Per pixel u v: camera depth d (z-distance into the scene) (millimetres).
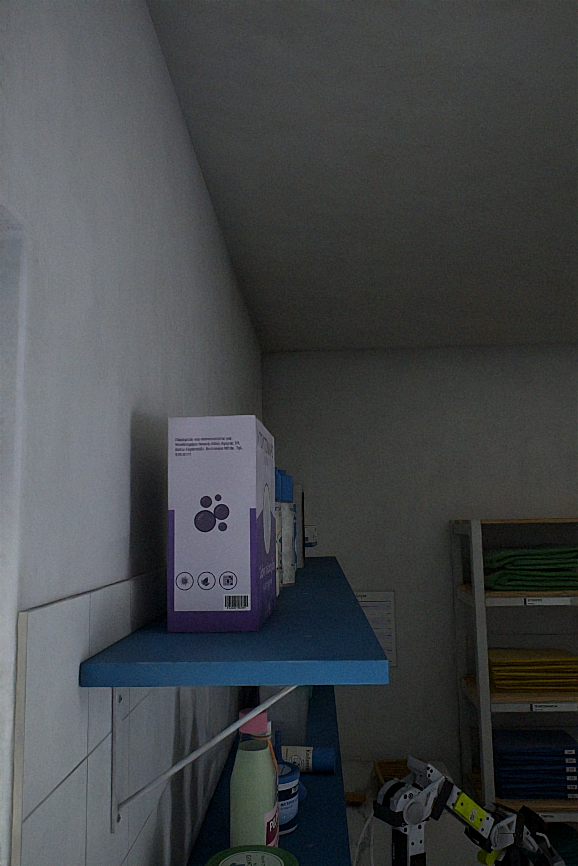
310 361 3104
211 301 1608
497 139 1400
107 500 774
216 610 819
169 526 836
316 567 1929
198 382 1401
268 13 1042
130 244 898
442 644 2930
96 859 687
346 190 1605
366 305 2466
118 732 753
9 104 544
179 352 1210
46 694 571
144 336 961
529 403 3040
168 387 1112
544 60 1161
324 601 1109
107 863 721
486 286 2287
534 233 1867
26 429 562
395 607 2952
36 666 553
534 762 2528
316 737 1777
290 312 2532
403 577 2971
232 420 846
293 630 819
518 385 3052
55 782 586
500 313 2592
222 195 1618
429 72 1186
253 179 1545
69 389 662
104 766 719
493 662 2590
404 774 2559
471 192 1626
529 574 2605
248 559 824
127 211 887
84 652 666
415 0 1021
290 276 2161
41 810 556
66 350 656
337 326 2726
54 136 638
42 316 600
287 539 1388
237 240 1878
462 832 2199
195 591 824
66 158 669
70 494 658
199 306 1436
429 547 2982
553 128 1364
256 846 906
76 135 699
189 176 1352
